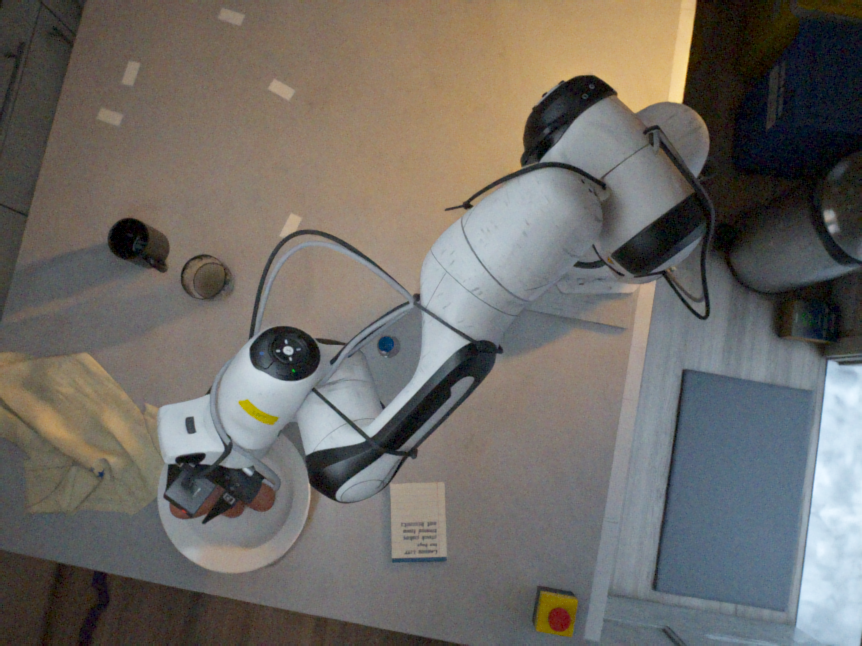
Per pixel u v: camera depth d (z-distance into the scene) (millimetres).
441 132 1373
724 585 2134
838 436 2190
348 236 1349
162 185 1361
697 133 708
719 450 2185
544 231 600
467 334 641
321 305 1334
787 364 2221
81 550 1280
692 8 1408
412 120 1376
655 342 2229
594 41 1396
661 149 652
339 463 686
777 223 1912
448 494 1293
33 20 1576
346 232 1350
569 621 1191
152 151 1369
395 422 670
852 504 2165
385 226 1351
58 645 2119
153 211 1355
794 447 2183
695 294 2247
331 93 1383
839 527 2157
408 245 1347
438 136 1372
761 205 2138
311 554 1280
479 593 1272
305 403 737
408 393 666
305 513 1208
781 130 1924
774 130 1962
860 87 1816
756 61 2219
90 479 1281
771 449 2182
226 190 1360
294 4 1404
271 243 1347
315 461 703
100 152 1368
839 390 2207
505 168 1365
